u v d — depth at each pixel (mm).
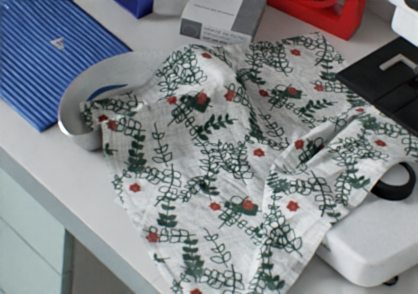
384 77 1315
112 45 1603
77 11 1646
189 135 1484
